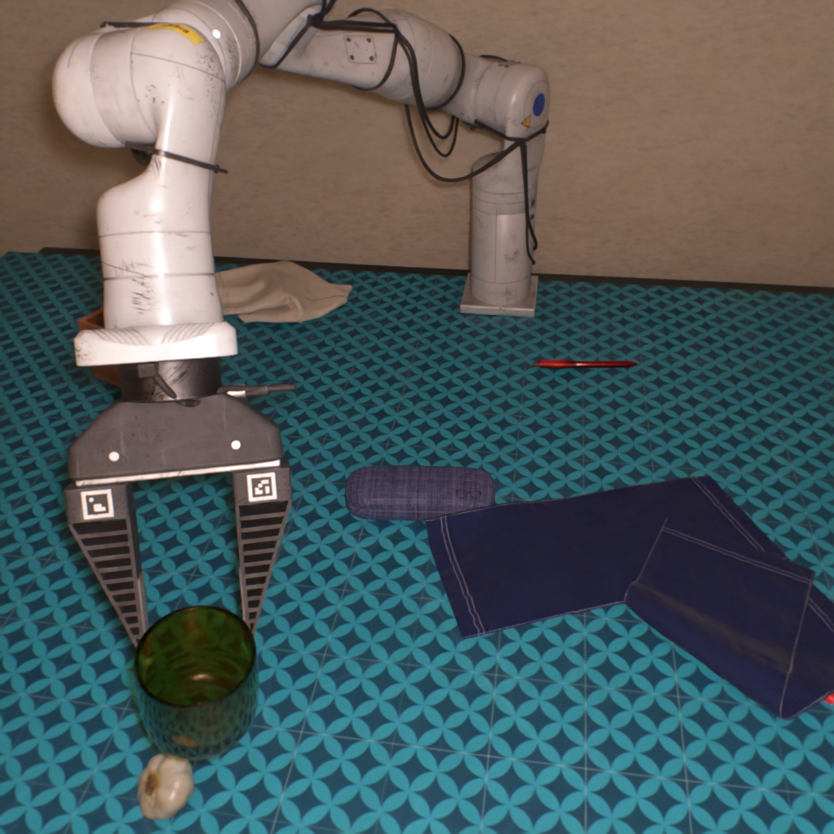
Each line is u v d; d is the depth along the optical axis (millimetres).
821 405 1057
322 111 1566
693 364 1138
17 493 953
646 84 1471
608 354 1164
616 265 1675
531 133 1116
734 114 1483
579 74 1475
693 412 1050
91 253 1467
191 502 935
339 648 769
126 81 502
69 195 1728
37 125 1647
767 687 702
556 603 803
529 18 1432
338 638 778
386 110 1551
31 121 1644
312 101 1557
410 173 1614
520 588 819
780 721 699
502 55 1472
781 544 864
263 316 1239
